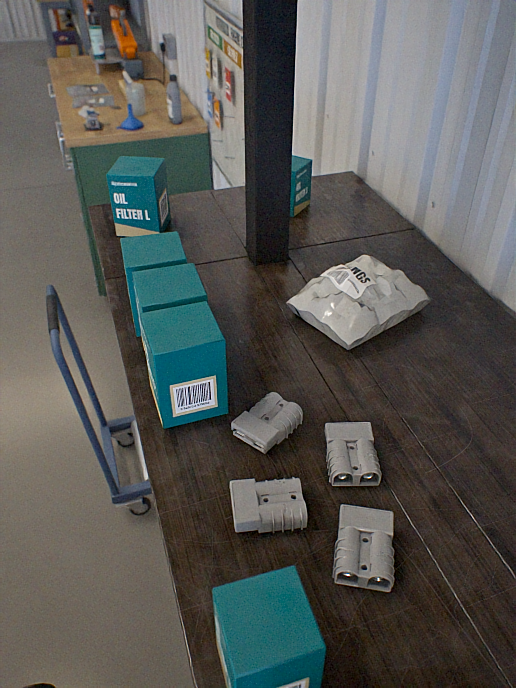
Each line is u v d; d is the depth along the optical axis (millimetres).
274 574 523
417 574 628
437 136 1126
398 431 783
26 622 1913
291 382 855
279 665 469
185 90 3199
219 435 777
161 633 1883
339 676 552
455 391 841
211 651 568
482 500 700
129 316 978
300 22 1624
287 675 484
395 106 1256
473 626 589
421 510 689
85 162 2733
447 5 1009
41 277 3459
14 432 2533
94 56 3380
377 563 610
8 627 1902
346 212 1263
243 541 657
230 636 482
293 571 525
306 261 1111
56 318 1784
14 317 3161
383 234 1189
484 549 651
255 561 639
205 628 585
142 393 838
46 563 2068
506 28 920
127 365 884
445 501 699
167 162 2847
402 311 935
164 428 784
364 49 1294
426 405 820
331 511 687
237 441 769
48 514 2220
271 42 883
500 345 920
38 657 1832
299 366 882
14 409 2638
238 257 1123
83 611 1939
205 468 735
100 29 3305
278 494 681
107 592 1987
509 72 921
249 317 976
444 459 747
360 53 1354
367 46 1279
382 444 766
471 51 1003
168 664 1813
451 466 738
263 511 658
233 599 506
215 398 782
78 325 3108
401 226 1215
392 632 582
